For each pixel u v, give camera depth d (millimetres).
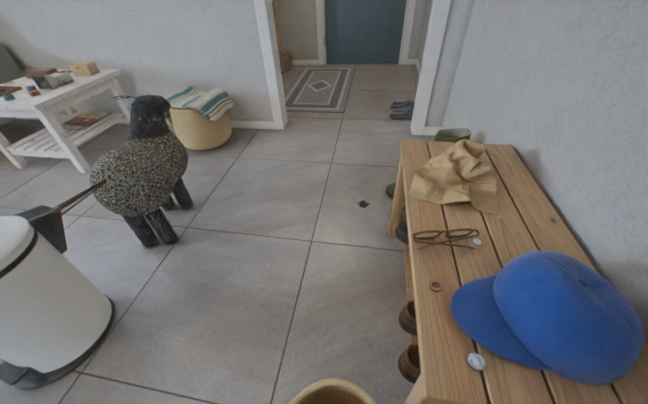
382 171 1540
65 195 1528
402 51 2951
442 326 452
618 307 369
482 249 565
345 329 891
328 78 2802
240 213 1339
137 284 1063
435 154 842
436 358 417
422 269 536
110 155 966
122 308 989
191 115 1634
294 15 2930
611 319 354
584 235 570
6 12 1820
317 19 2904
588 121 582
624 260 479
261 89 1839
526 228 603
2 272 645
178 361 844
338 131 1930
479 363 401
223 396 769
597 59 570
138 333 917
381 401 741
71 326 810
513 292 419
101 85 1749
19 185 1628
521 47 872
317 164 1628
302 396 531
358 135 1871
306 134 1922
